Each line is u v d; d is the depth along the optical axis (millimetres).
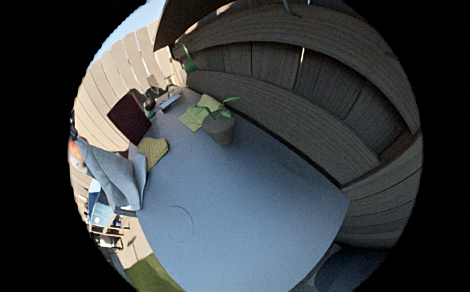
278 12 54
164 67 606
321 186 203
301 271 90
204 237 153
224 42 170
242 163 249
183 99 463
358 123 123
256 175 231
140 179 210
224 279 92
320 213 167
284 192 206
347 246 351
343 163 165
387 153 62
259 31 107
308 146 230
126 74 305
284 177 225
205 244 143
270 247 141
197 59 364
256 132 302
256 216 181
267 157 256
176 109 410
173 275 70
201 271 99
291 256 121
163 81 707
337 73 103
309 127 196
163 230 146
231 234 160
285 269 102
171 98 443
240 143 281
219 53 263
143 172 213
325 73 123
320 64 117
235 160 254
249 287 78
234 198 204
